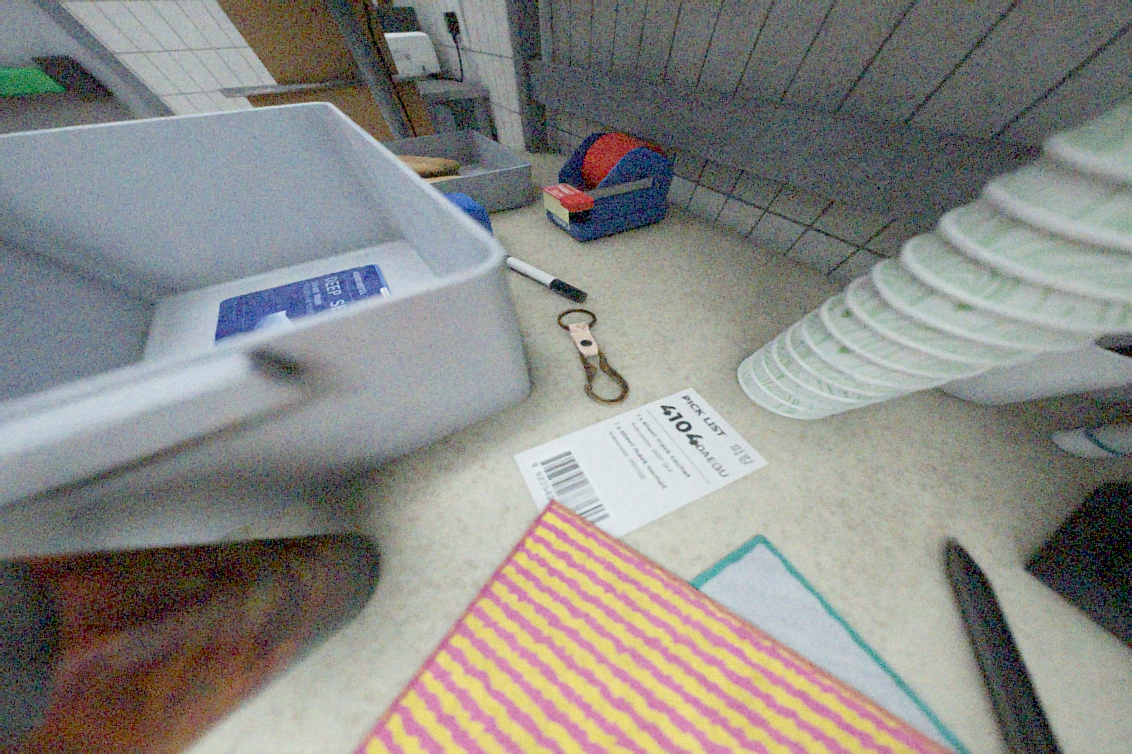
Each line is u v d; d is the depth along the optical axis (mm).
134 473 93
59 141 213
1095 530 162
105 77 879
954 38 198
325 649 146
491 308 108
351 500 191
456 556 170
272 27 502
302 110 257
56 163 220
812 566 165
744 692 133
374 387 115
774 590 158
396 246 384
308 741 128
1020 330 106
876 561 166
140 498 105
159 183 251
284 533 179
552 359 264
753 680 136
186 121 232
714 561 167
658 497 188
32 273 231
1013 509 181
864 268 307
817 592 157
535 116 576
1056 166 88
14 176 216
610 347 272
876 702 132
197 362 70
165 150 239
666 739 125
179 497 117
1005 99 195
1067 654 141
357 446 155
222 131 245
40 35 787
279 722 132
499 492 192
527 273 333
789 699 132
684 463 201
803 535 174
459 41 727
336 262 362
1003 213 97
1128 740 125
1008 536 172
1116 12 157
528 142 624
